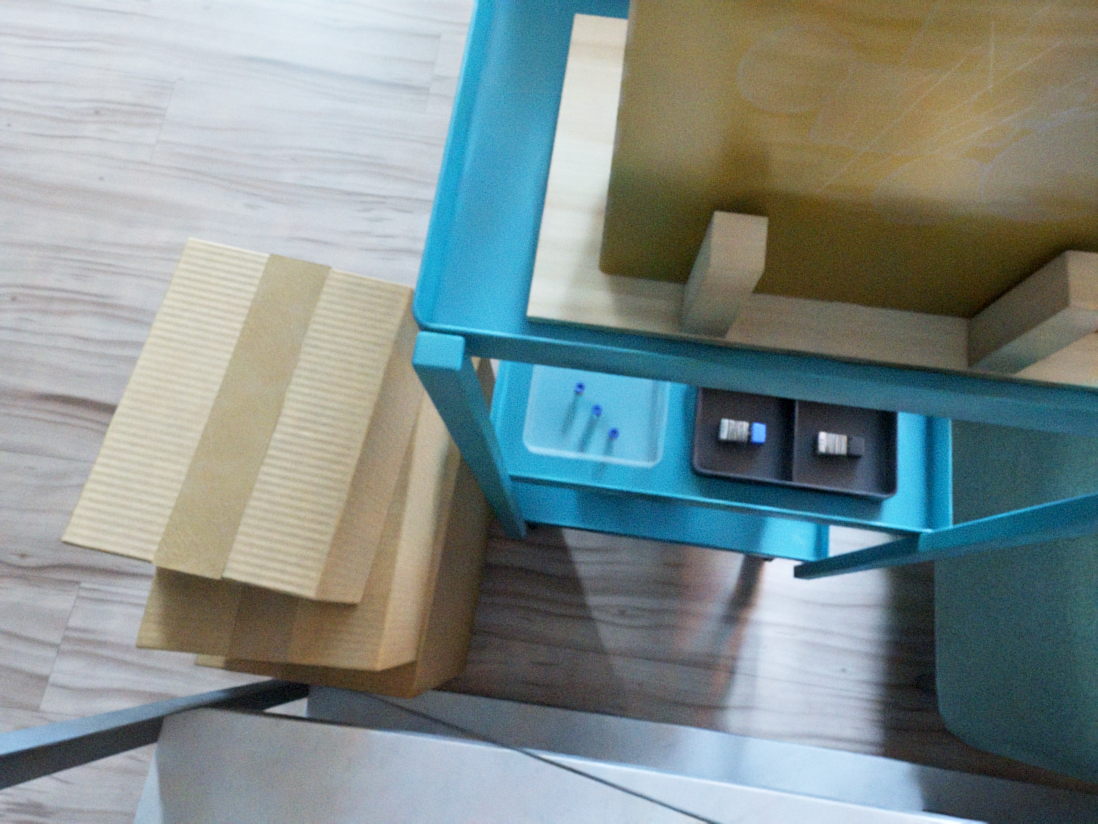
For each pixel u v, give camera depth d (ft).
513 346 1.216
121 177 4.616
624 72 0.877
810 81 0.854
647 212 1.126
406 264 4.464
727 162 0.998
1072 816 3.301
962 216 1.042
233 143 4.690
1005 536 1.845
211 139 4.697
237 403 1.750
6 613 3.895
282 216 4.550
